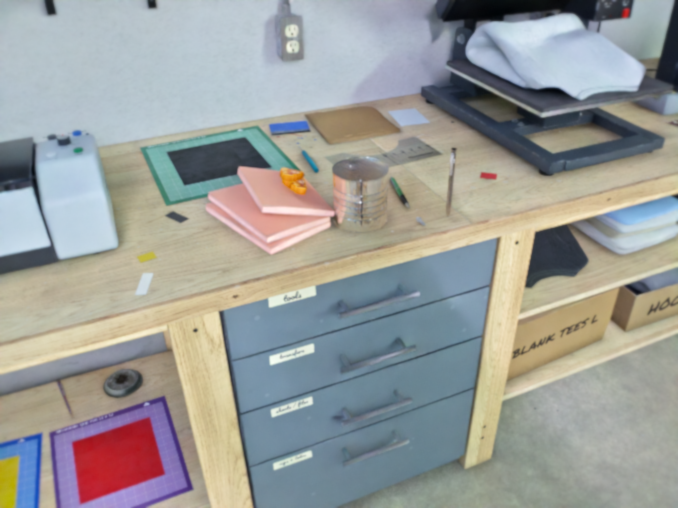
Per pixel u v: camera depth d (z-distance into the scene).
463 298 1.291
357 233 1.113
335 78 1.642
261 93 1.579
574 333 1.705
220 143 1.471
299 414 1.270
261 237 1.066
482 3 1.454
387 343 1.266
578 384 1.922
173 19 1.399
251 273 1.014
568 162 1.277
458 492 1.602
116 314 0.926
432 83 1.773
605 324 1.761
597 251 1.686
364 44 1.624
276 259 1.048
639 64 1.323
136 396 1.640
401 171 1.329
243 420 1.212
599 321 1.736
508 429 1.777
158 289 0.980
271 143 1.467
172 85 1.476
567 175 1.304
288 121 1.589
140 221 1.164
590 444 1.723
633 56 2.038
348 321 1.187
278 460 1.321
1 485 1.399
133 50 1.398
